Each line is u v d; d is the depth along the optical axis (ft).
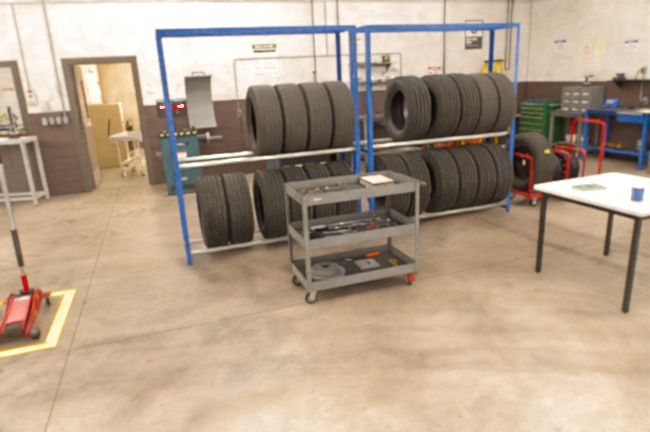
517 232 16.163
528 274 12.868
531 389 8.284
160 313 11.746
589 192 11.425
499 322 10.527
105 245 17.003
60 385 9.066
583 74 29.015
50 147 24.705
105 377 9.255
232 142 27.778
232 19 26.086
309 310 11.522
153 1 24.530
